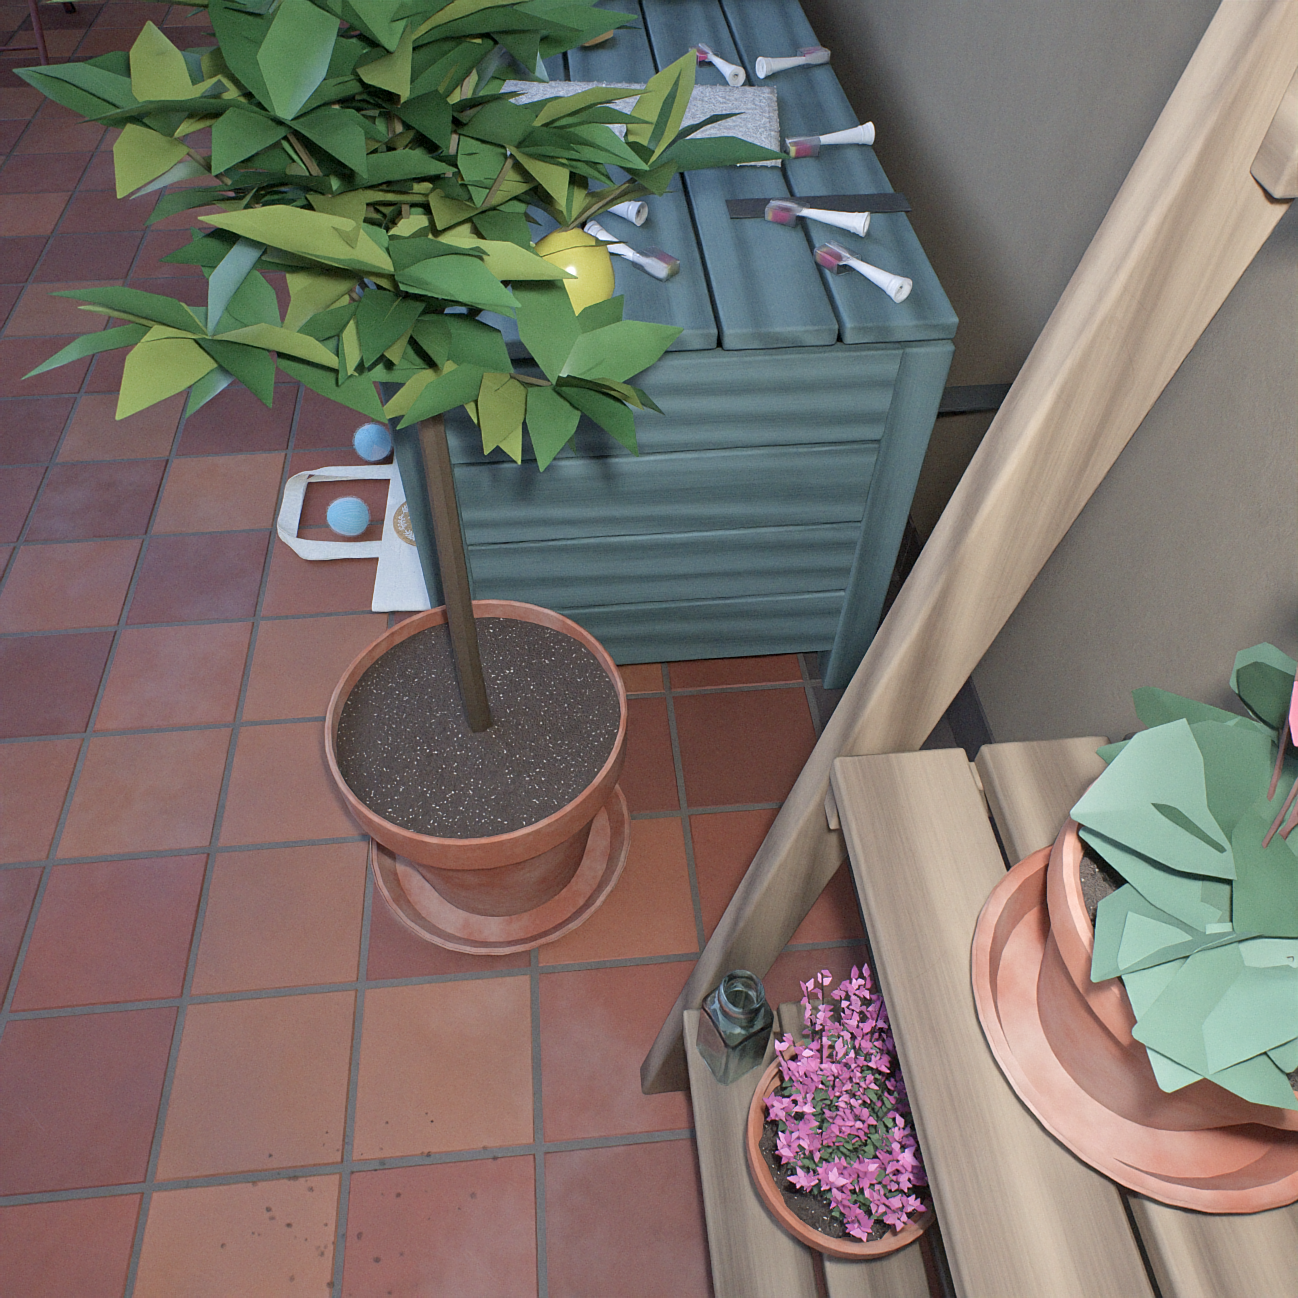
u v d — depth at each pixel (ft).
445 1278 2.601
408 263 1.402
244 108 1.346
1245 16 0.841
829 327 2.546
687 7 3.856
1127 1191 1.240
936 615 1.355
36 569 4.149
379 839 2.683
